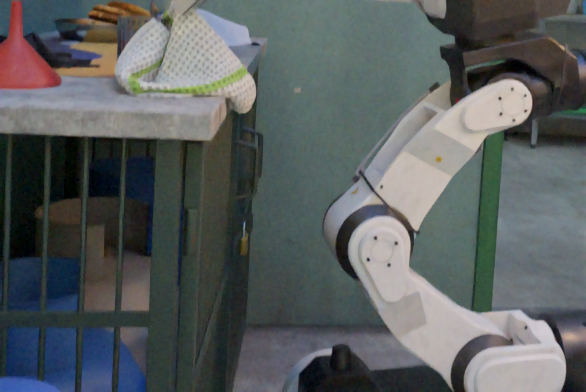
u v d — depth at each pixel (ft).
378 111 8.228
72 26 6.102
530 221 12.496
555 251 11.145
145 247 5.740
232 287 6.178
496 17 5.099
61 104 3.499
